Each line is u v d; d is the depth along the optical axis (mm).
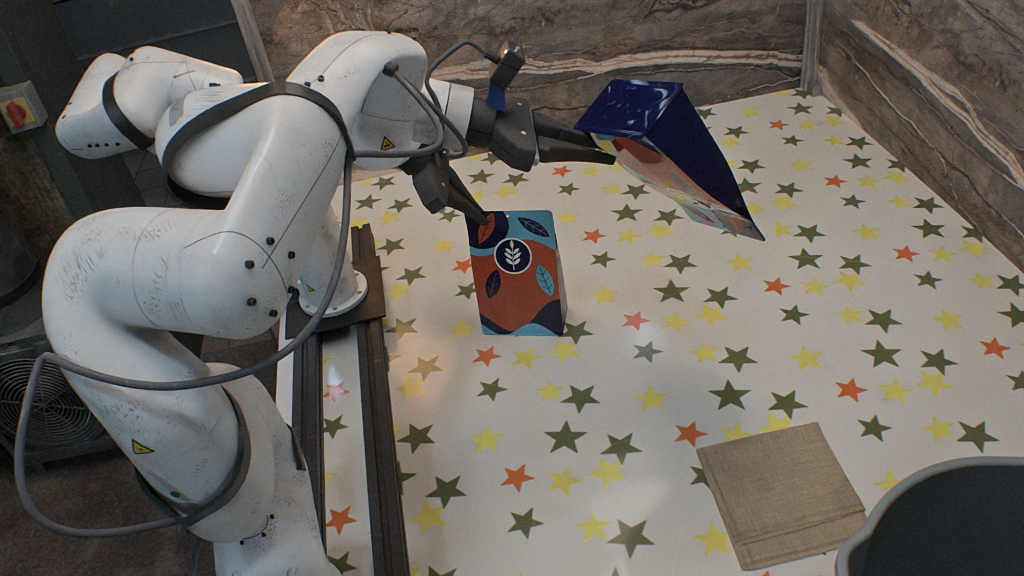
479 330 1348
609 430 1143
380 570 965
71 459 2197
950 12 1298
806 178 1571
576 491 1068
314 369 1267
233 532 598
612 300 1362
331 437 1202
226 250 471
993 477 718
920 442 1045
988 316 1207
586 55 1716
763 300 1311
